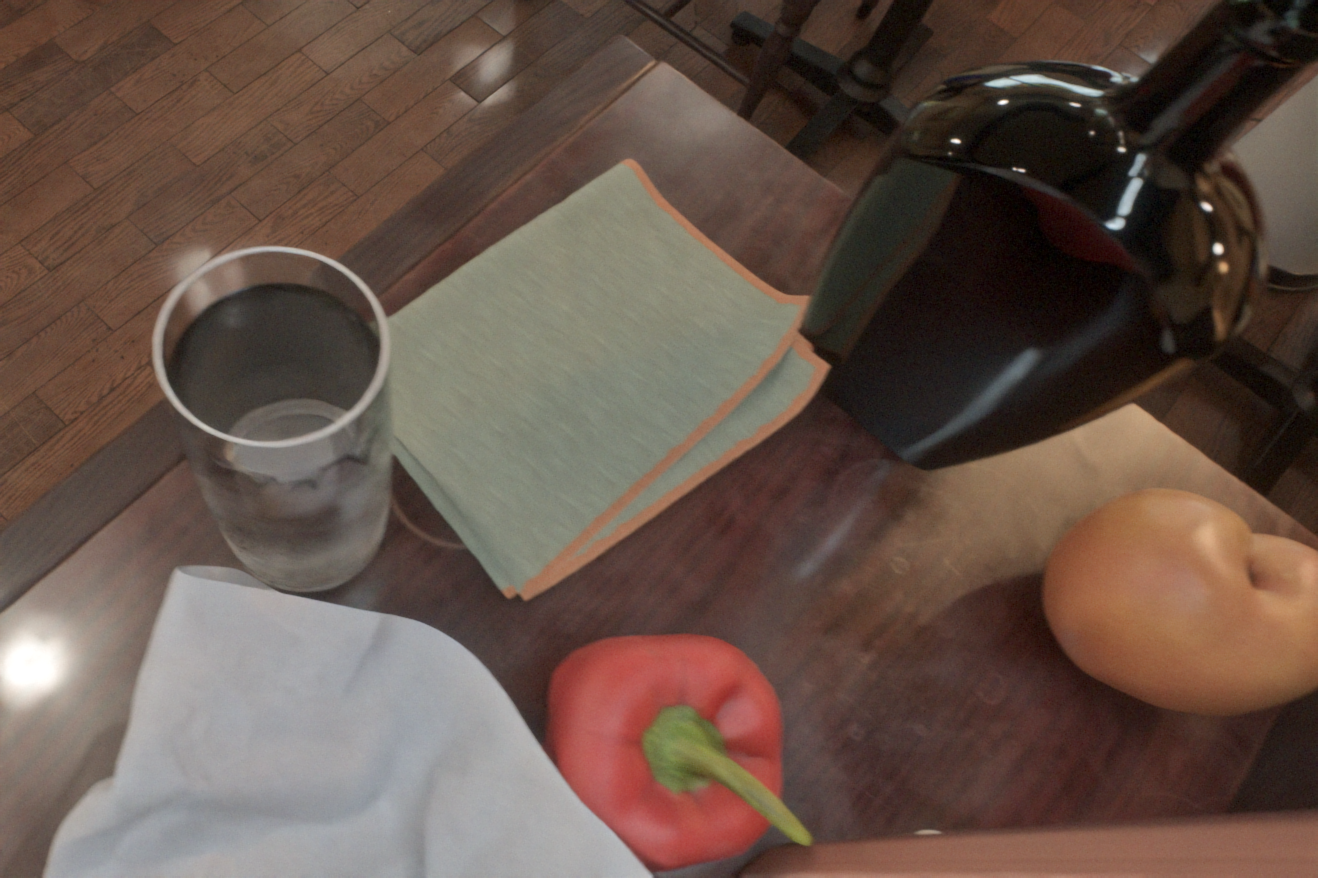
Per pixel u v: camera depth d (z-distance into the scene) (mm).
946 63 1705
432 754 331
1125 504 341
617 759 278
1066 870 175
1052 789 355
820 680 364
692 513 385
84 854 292
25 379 1326
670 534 381
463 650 315
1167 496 335
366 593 361
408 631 319
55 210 1433
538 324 407
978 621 378
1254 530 404
